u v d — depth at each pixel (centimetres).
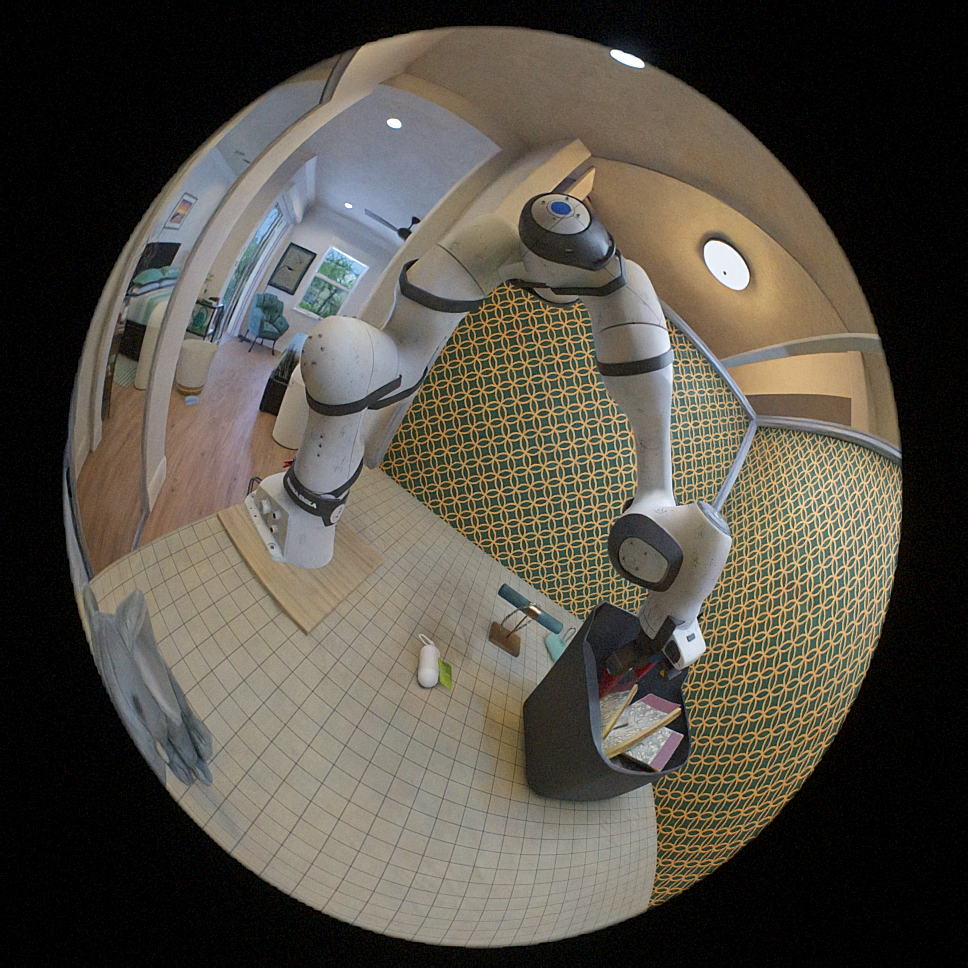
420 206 209.1
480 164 83.3
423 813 19.6
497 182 83.3
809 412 55.5
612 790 23.1
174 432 100.8
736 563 58.9
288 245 280.8
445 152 105.0
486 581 83.5
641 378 28.5
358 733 26.7
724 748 22.8
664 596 30.6
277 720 19.8
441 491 97.8
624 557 32.8
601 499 89.3
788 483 45.1
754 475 64.7
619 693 38.4
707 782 18.4
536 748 33.4
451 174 134.6
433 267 30.0
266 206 114.3
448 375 90.5
